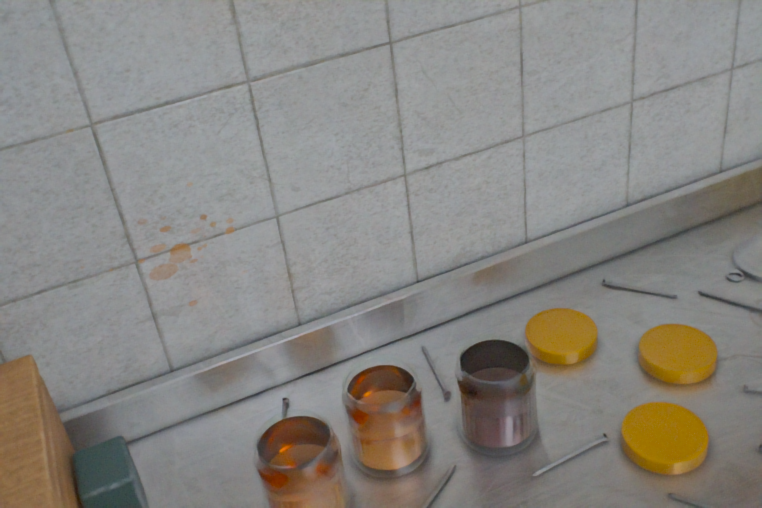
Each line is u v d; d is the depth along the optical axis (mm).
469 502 826
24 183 787
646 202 1108
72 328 876
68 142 785
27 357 761
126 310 891
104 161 807
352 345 1008
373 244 979
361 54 862
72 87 764
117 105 788
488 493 832
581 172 1055
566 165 1040
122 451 766
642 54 1007
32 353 871
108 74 771
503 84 948
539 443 876
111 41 759
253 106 842
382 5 846
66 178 800
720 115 1106
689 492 806
